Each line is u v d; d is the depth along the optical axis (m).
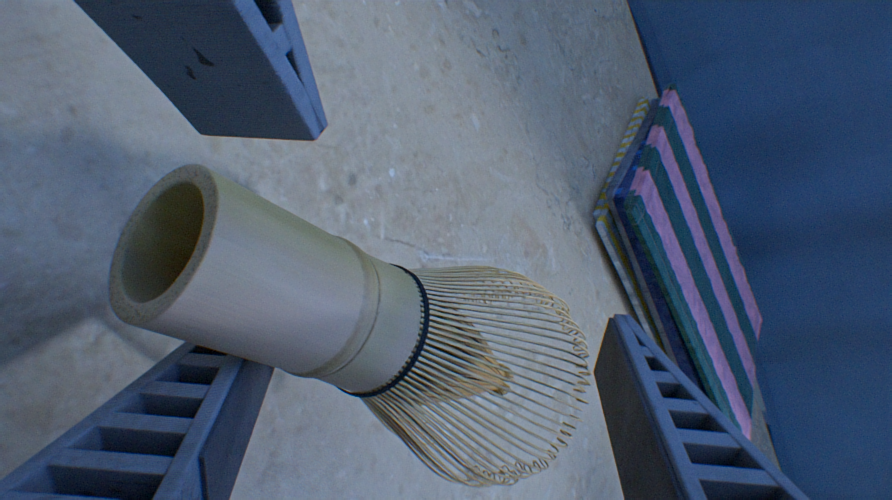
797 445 0.654
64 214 0.148
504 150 0.316
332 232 0.214
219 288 0.096
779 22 0.486
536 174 0.339
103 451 0.098
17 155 0.142
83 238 0.150
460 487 0.246
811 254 0.564
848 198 0.515
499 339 0.285
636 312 0.409
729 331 0.479
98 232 0.153
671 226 0.408
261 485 0.177
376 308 0.121
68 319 0.145
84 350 0.146
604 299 0.383
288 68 0.075
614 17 0.482
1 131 0.140
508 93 0.329
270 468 0.180
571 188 0.371
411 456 0.227
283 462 0.184
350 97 0.232
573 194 0.372
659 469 0.113
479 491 0.255
